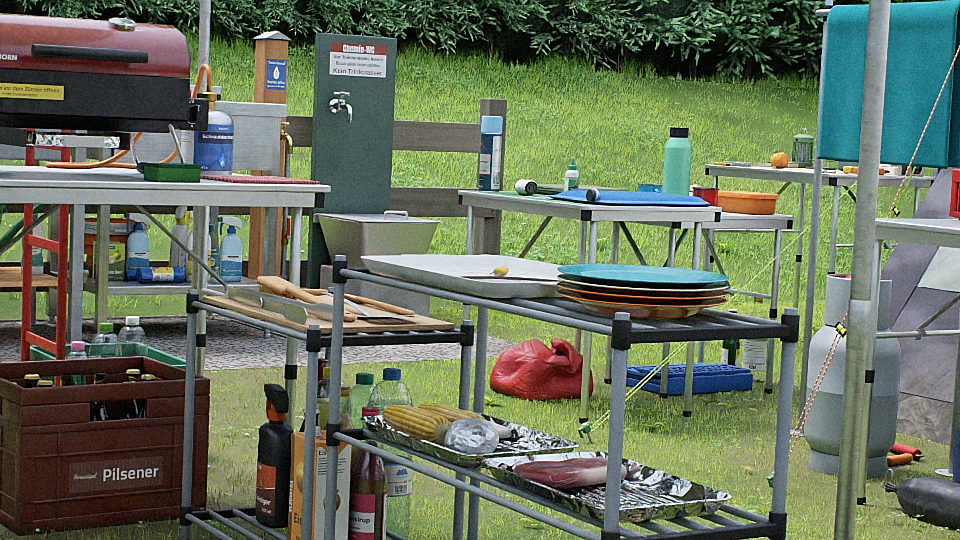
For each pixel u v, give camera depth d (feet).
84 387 10.954
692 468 13.934
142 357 12.304
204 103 11.203
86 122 10.773
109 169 12.149
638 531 11.695
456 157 31.803
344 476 9.543
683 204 15.958
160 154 19.553
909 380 16.299
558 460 8.228
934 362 16.175
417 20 41.369
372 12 40.092
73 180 10.276
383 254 21.932
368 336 9.293
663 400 17.304
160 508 11.349
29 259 13.708
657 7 44.893
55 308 20.958
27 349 13.775
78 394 10.935
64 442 10.923
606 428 15.526
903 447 14.837
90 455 11.034
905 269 17.137
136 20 38.381
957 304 16.352
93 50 10.429
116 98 10.730
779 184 34.852
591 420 15.953
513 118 35.612
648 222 17.470
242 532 10.309
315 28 40.676
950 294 16.508
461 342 9.621
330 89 22.708
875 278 12.706
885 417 13.829
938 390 15.948
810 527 12.049
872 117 6.696
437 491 12.646
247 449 13.866
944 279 16.683
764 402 17.219
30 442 10.783
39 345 13.447
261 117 20.172
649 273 7.743
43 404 10.810
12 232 20.293
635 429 15.590
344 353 19.558
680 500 7.712
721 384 17.955
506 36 43.029
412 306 22.196
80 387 10.938
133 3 37.072
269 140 20.257
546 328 22.410
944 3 14.065
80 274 19.276
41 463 10.848
